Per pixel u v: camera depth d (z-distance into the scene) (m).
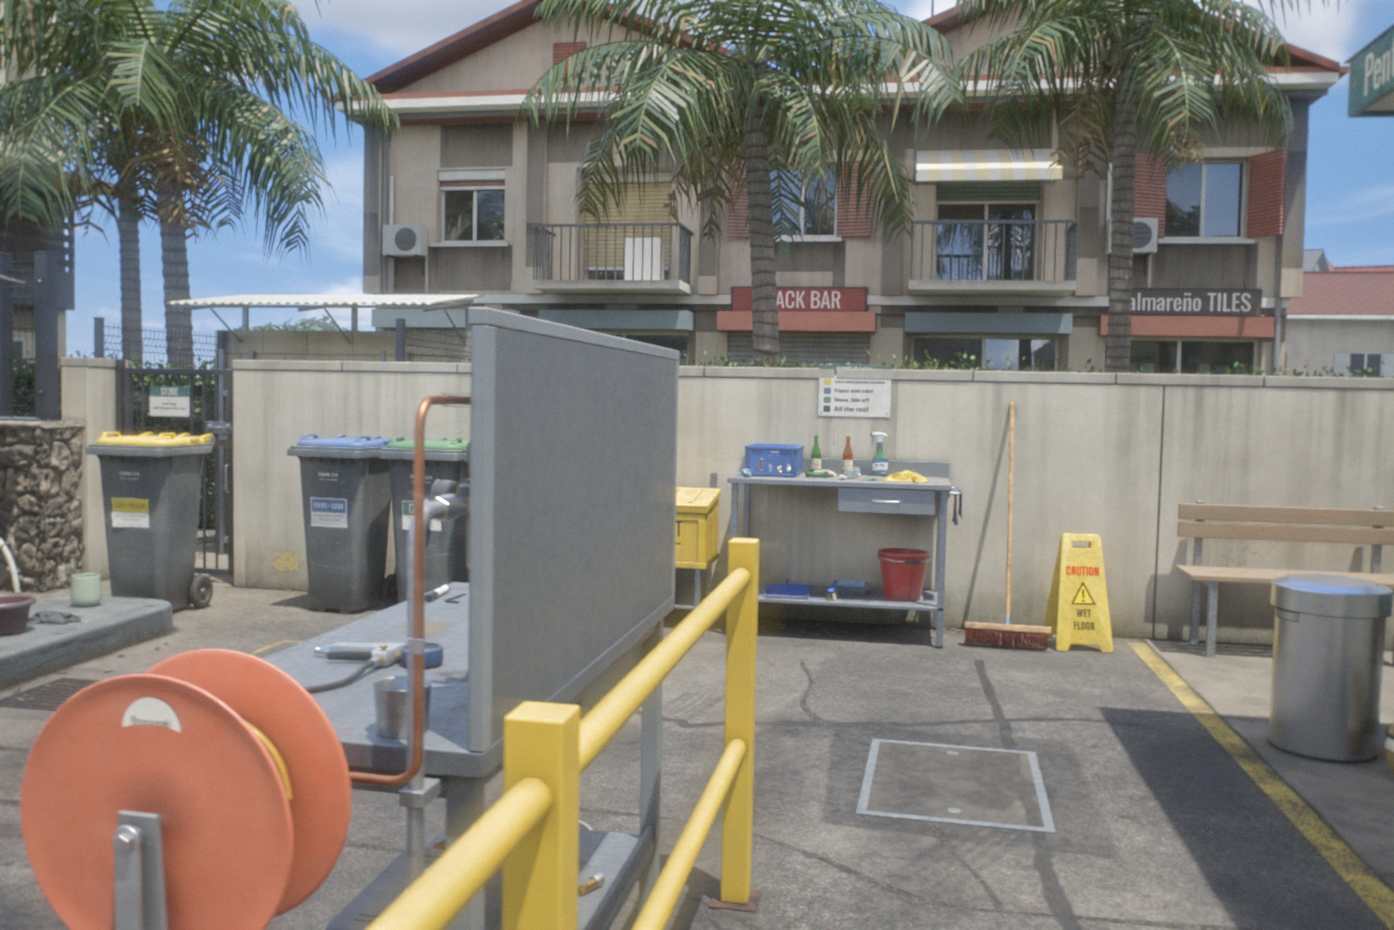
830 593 6.073
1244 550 6.165
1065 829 3.427
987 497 6.412
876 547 6.545
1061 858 3.205
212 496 10.270
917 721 4.573
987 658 5.731
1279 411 6.095
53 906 1.206
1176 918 2.833
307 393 7.177
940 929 2.753
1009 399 6.362
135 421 10.384
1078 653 5.883
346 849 3.168
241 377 7.260
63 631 5.220
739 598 2.821
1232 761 4.113
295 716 1.274
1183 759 4.129
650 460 2.265
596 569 1.888
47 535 7.016
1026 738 4.363
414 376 7.033
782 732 4.387
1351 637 4.071
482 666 1.385
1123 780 3.887
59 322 16.563
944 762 4.041
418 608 1.314
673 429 2.481
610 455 1.955
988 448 6.397
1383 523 5.918
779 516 6.643
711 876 3.040
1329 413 6.047
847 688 5.080
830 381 6.543
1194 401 6.175
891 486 5.919
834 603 6.037
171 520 6.312
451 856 1.020
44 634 5.147
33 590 6.974
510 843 1.103
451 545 6.434
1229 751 4.233
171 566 6.346
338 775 1.268
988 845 3.293
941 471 6.428
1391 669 5.613
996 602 6.432
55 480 7.078
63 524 7.149
